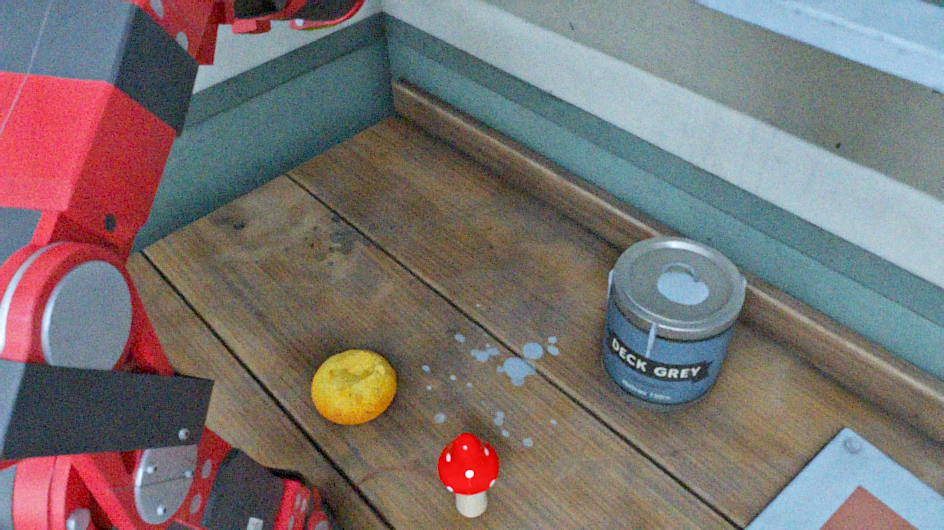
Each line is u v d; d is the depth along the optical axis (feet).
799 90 1.795
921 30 1.053
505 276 2.484
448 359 2.239
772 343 2.235
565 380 2.164
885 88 1.634
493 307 2.384
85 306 0.655
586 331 2.297
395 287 2.468
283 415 2.111
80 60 0.706
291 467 1.988
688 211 2.302
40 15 0.724
